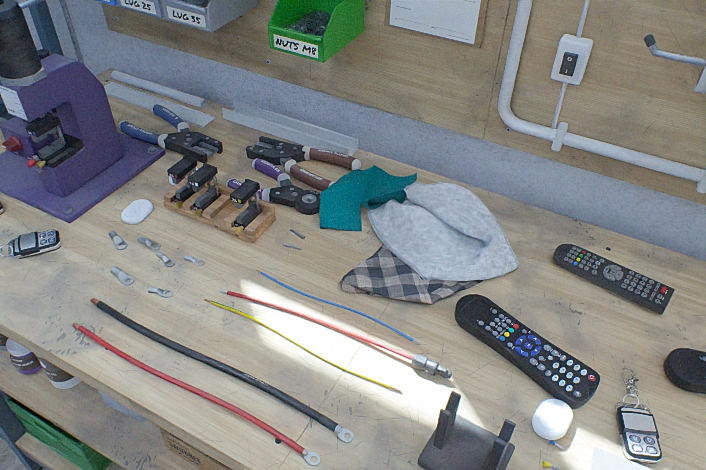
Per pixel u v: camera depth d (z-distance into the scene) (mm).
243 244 973
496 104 1001
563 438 727
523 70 943
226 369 783
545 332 847
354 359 808
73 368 800
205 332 839
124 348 817
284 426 734
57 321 850
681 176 898
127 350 814
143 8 1068
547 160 1037
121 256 948
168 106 1286
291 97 1243
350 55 1087
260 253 958
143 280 911
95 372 788
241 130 1223
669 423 744
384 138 1186
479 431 715
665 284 919
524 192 1099
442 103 1052
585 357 816
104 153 1080
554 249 974
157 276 917
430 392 772
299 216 1026
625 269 917
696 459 709
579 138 948
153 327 844
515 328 824
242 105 1260
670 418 749
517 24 884
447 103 1047
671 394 775
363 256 956
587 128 948
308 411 738
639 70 858
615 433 733
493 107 1007
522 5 864
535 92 955
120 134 1184
